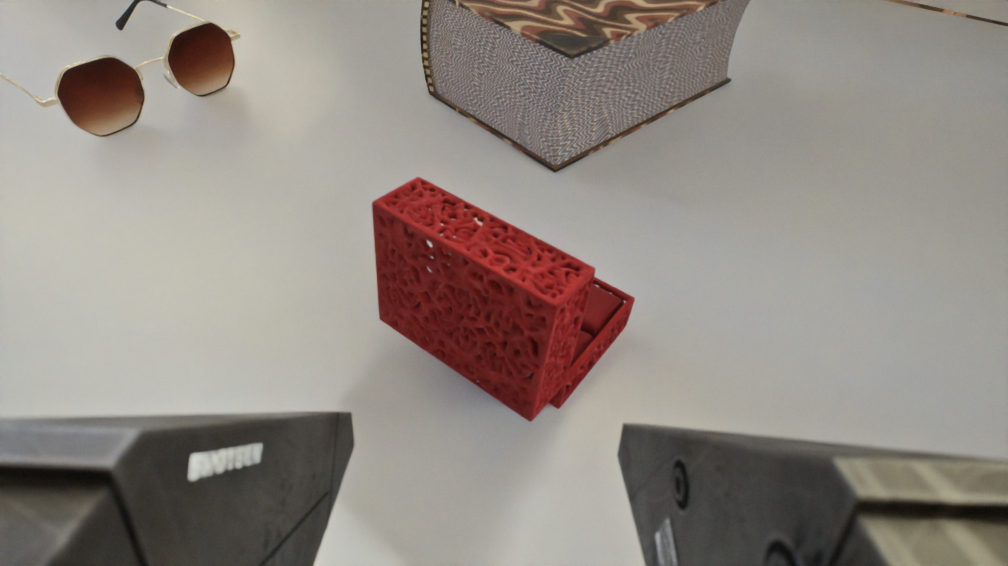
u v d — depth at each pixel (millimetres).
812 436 226
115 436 56
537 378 186
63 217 299
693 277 288
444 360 218
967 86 461
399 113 391
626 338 258
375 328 255
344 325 256
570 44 304
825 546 57
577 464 213
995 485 54
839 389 243
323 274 278
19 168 328
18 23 467
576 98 333
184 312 257
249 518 83
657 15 339
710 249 304
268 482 90
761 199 338
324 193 324
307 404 226
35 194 312
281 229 300
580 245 302
